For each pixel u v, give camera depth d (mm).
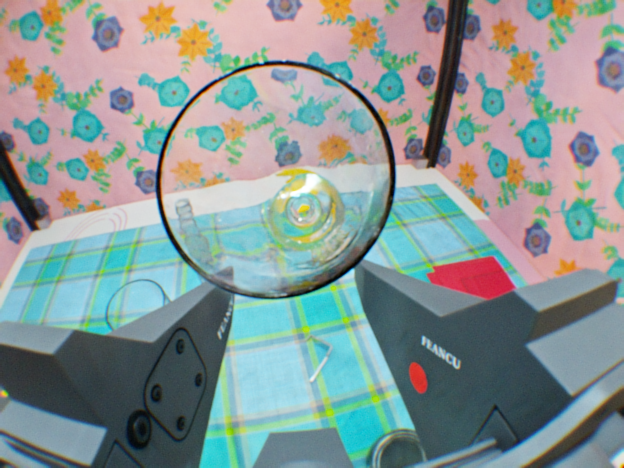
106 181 644
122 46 447
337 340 415
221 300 88
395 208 672
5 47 320
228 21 482
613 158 277
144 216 662
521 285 472
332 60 592
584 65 278
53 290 465
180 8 434
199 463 57
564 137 374
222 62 541
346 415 324
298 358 393
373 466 247
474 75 570
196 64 528
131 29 430
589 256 355
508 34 420
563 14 272
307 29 531
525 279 484
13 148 480
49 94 445
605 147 289
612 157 279
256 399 343
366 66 617
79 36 393
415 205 682
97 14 378
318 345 405
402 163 847
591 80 276
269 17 496
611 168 285
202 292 79
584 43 259
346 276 513
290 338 419
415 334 62
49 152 533
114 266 527
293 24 517
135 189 687
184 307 68
